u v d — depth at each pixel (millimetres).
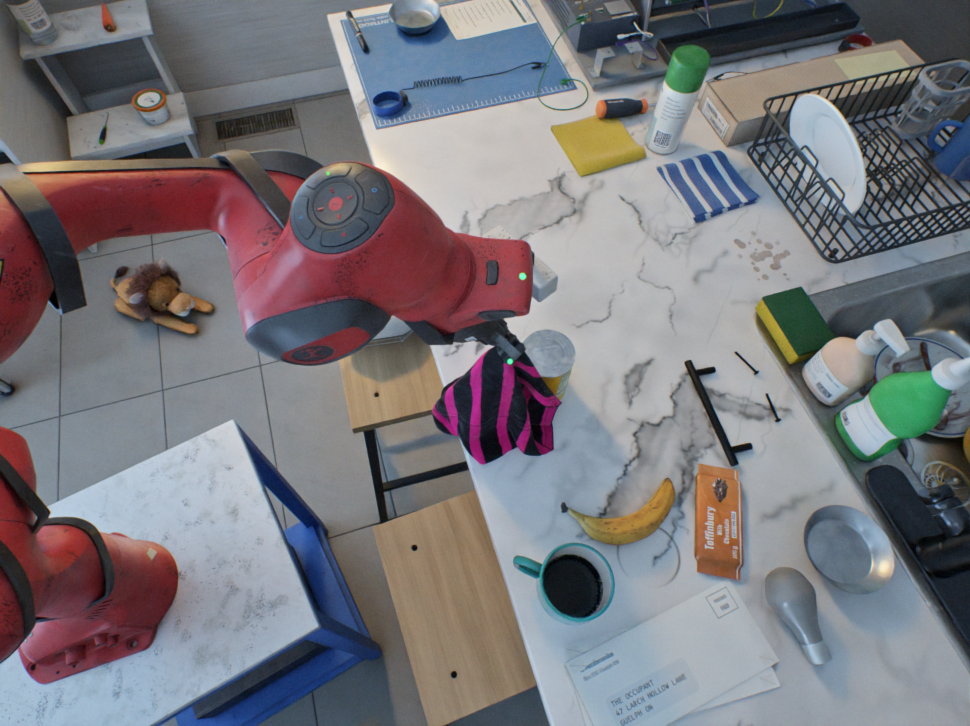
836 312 1002
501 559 803
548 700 726
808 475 865
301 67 2493
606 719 713
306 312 440
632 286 1018
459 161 1151
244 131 2585
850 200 993
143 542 928
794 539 821
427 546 1068
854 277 1033
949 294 1100
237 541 954
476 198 1107
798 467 870
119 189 431
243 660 875
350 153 2438
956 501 758
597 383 930
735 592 783
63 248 393
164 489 992
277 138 2473
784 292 968
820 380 896
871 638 764
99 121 2146
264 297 442
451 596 1029
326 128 2505
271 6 2258
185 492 990
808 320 945
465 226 1075
